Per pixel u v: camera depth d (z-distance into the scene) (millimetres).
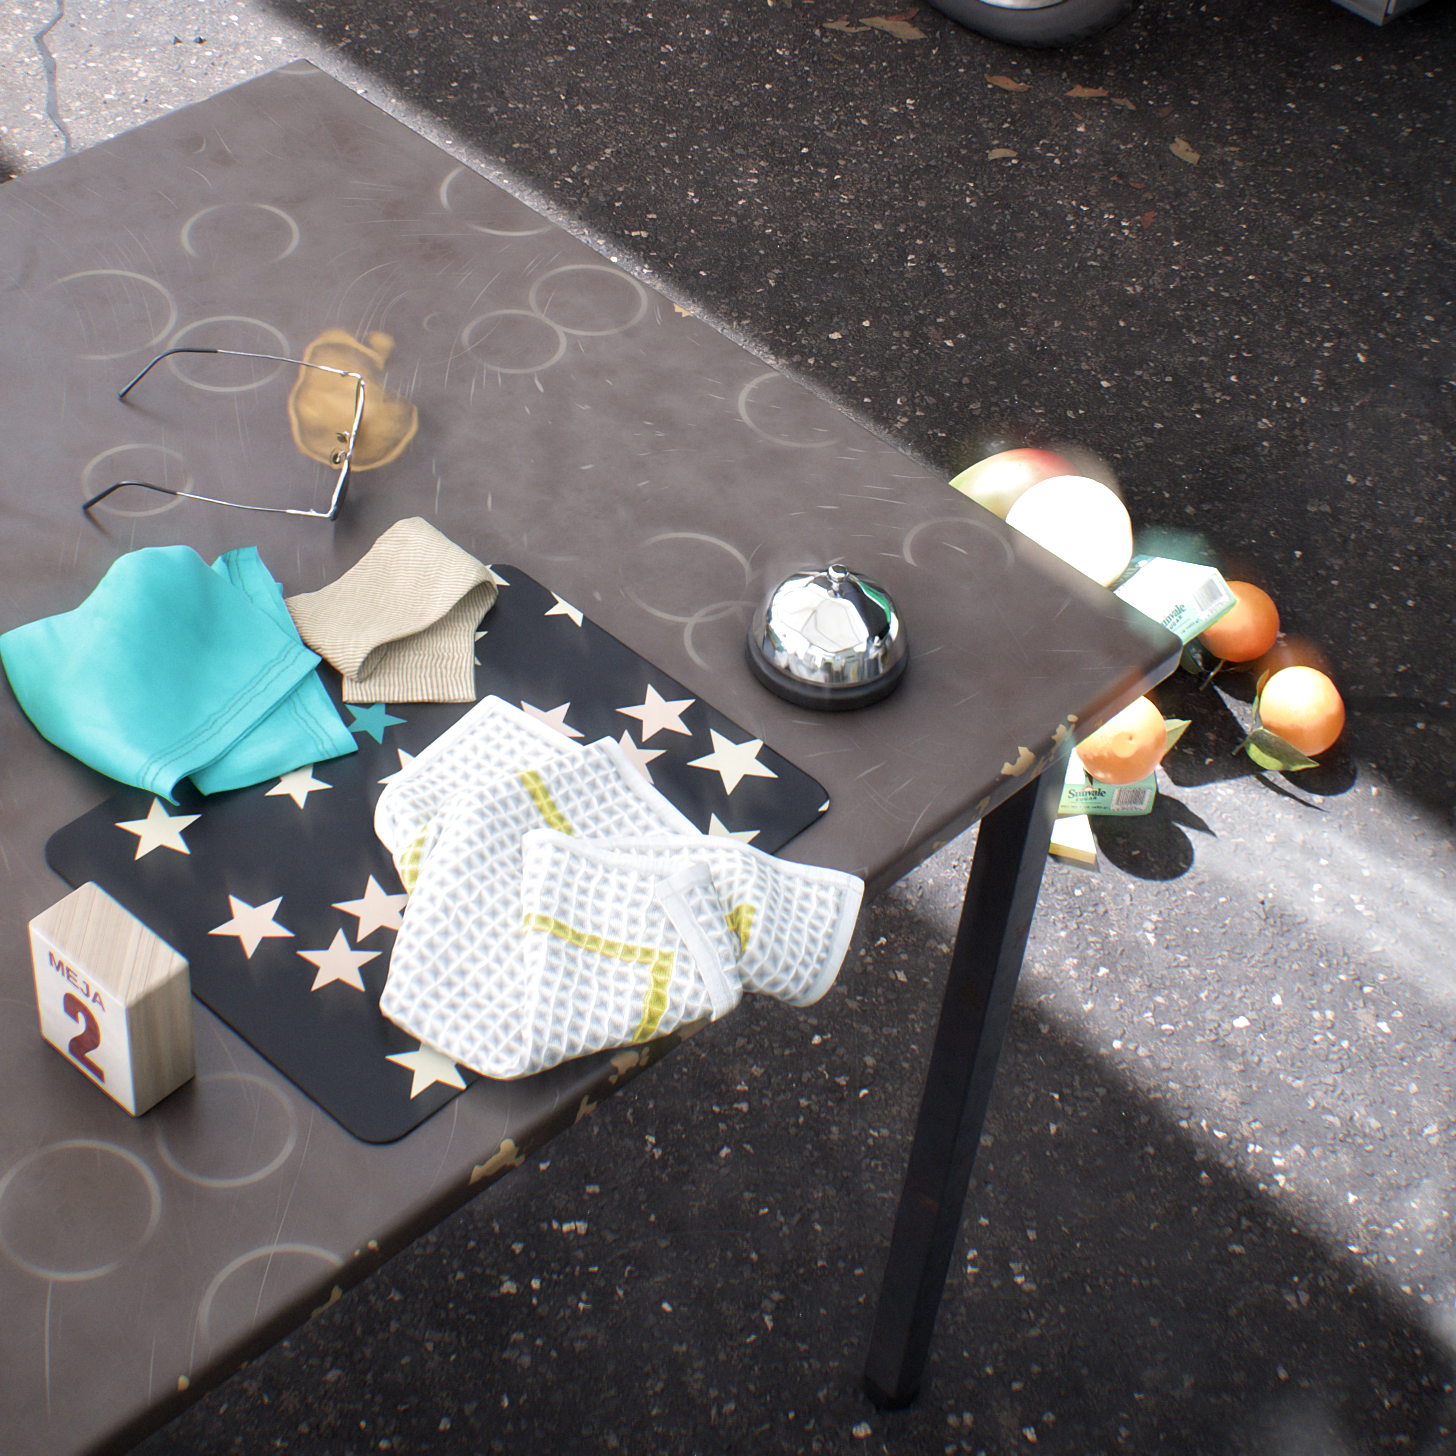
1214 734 2512
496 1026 1246
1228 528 2739
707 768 1395
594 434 1594
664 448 1590
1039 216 3134
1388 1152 2164
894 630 1439
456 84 3237
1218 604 2441
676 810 1365
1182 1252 2075
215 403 1585
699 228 3055
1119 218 3146
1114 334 2973
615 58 3312
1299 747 2461
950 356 2916
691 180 3126
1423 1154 2164
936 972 2269
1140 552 2700
